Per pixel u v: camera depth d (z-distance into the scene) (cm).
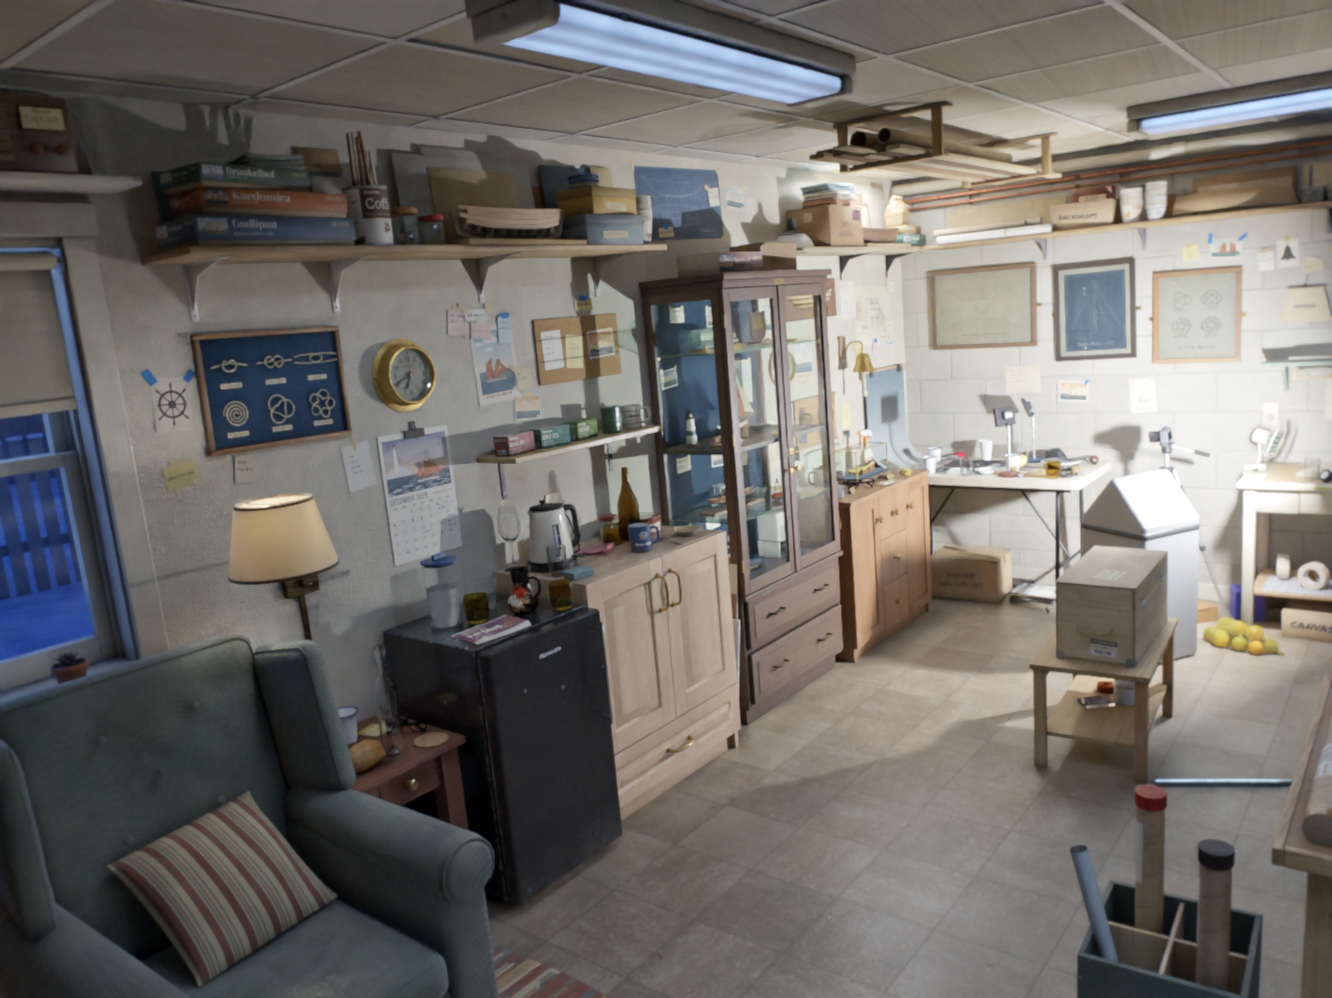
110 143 246.0
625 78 278.2
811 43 255.6
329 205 266.1
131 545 253.2
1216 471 512.7
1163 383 519.8
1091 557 379.6
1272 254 477.5
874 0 224.5
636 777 349.1
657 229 415.4
